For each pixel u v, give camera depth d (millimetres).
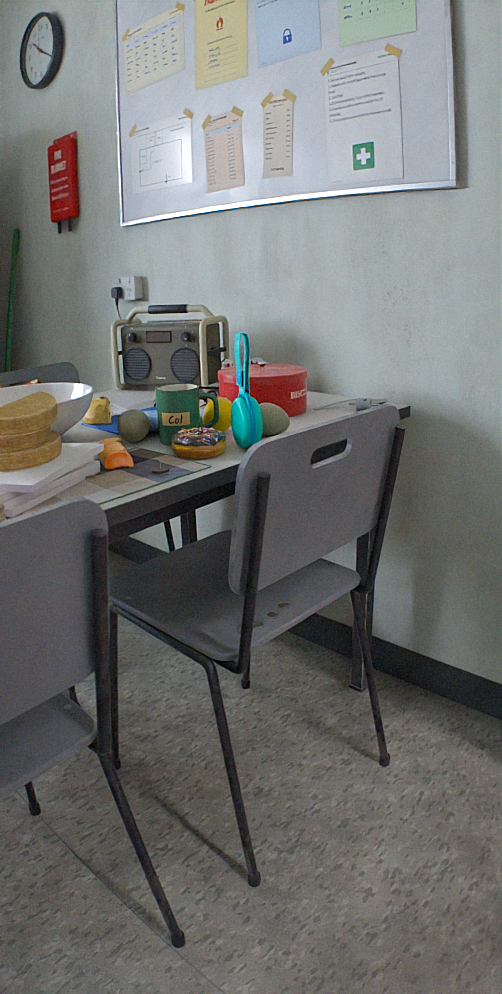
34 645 676
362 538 1500
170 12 1614
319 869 1091
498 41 1068
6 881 1053
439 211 1274
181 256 1858
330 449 1303
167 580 1256
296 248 1563
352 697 1602
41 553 644
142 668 1760
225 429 1189
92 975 877
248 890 1052
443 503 1453
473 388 1330
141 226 1951
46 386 1278
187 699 1621
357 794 1274
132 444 1156
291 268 1590
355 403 1362
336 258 1489
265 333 1706
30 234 2438
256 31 1439
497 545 1378
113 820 1220
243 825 1044
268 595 1185
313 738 1458
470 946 898
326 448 1292
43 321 2510
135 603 1168
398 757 1375
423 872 1062
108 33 1836
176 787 1315
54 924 970
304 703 1589
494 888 1005
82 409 1120
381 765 1353
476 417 1342
